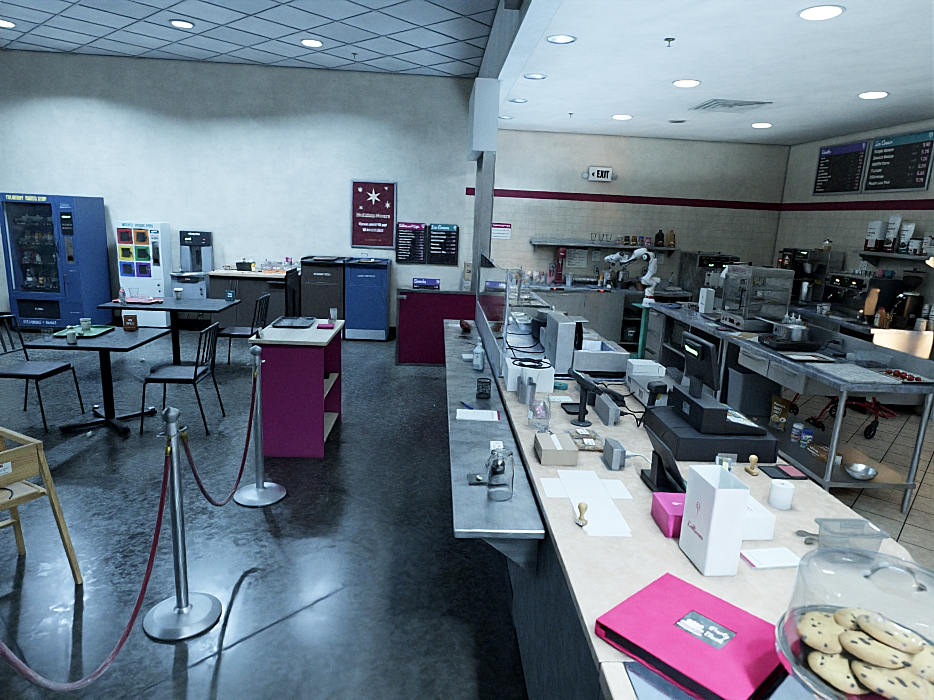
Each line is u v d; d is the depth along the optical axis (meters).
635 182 8.854
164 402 5.206
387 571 3.135
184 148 8.445
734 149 8.820
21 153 8.354
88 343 4.585
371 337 8.580
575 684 1.532
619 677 1.264
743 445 2.445
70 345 4.497
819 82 5.033
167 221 8.649
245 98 8.341
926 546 3.653
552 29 3.967
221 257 8.798
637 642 1.316
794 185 8.717
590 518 1.943
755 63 4.548
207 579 2.996
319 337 4.428
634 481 2.239
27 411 5.185
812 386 4.215
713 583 1.623
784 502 2.064
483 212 5.547
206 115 8.364
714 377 2.439
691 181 8.891
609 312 8.546
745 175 8.910
